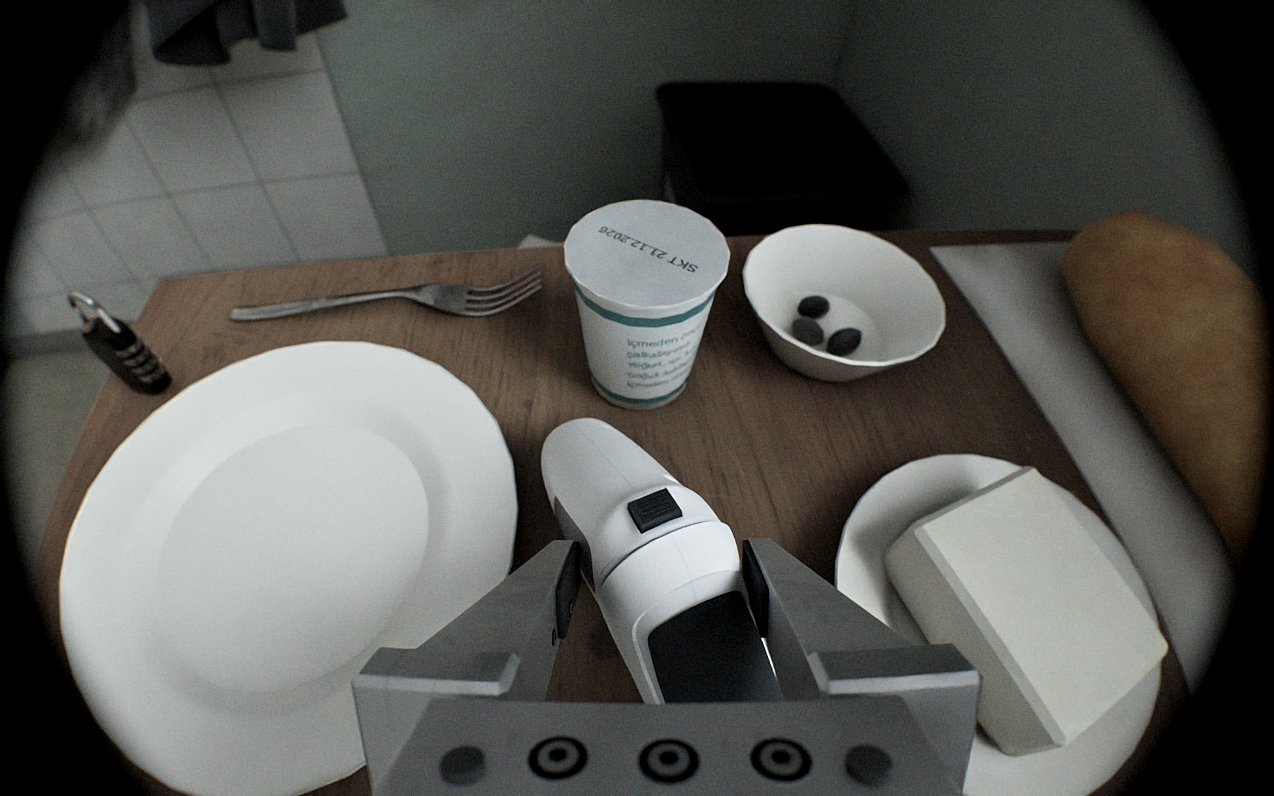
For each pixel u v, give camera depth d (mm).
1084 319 322
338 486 252
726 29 909
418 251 1192
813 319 310
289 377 275
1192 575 236
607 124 1022
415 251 1191
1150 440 287
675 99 944
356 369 279
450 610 209
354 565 230
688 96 943
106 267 1079
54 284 1079
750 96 955
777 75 983
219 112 884
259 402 267
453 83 924
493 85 937
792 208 752
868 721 76
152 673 188
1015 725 174
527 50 898
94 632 191
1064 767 176
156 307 327
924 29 719
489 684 92
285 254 1140
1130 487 268
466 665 97
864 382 307
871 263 327
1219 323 243
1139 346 279
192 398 262
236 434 261
